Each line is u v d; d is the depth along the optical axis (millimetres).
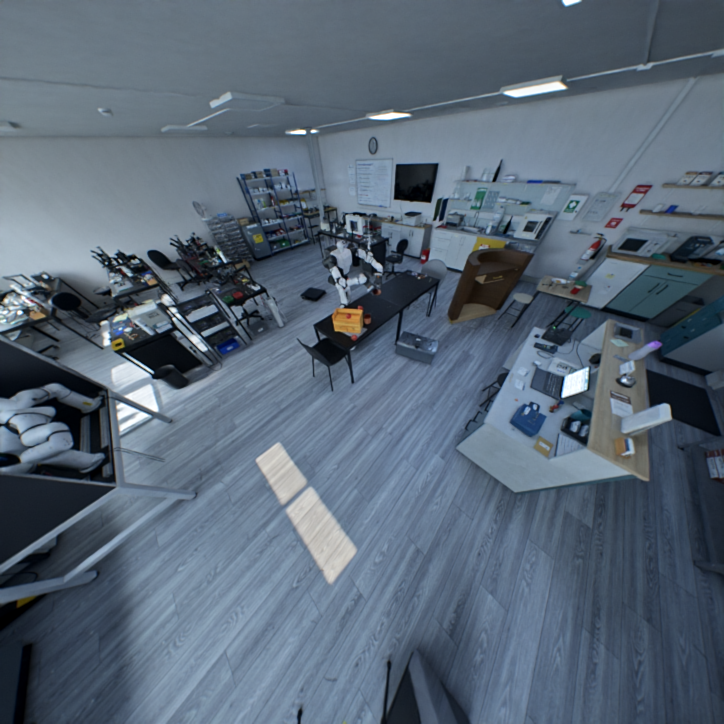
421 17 921
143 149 3836
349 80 1649
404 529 1595
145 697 1140
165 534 1640
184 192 4496
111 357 3218
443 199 4344
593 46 1324
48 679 1195
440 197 4587
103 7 748
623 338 1532
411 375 2682
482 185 3966
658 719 1032
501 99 2709
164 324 2401
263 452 2064
